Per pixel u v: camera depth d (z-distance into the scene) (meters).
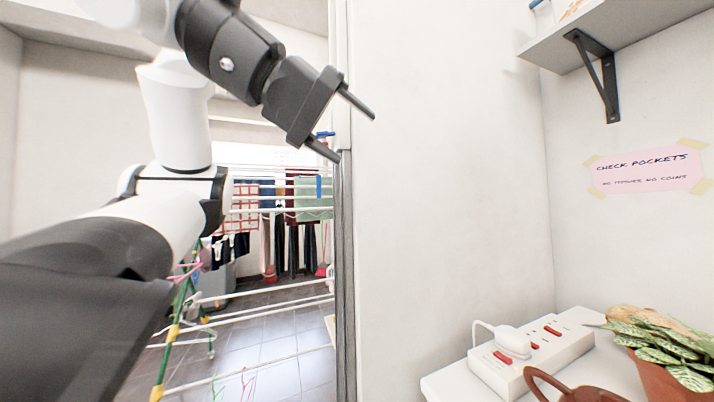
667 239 0.427
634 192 0.466
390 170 0.395
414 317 0.398
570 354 0.346
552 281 0.598
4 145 1.737
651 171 0.445
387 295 0.377
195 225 0.244
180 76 0.249
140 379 1.362
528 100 0.602
